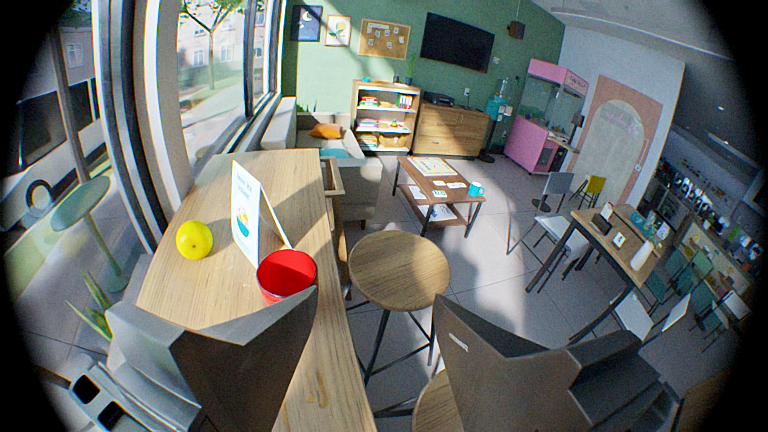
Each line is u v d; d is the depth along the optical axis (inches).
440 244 76.82
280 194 20.46
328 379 9.35
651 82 61.48
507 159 159.77
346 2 84.12
